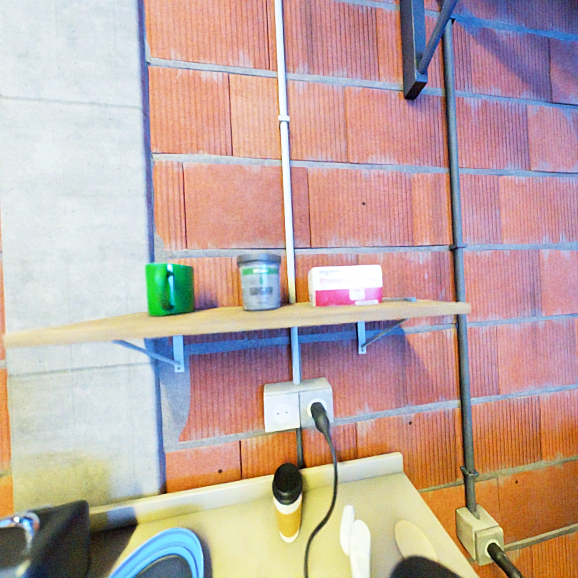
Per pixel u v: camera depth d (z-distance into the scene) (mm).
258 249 416
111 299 354
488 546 419
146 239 365
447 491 471
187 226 394
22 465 333
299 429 402
